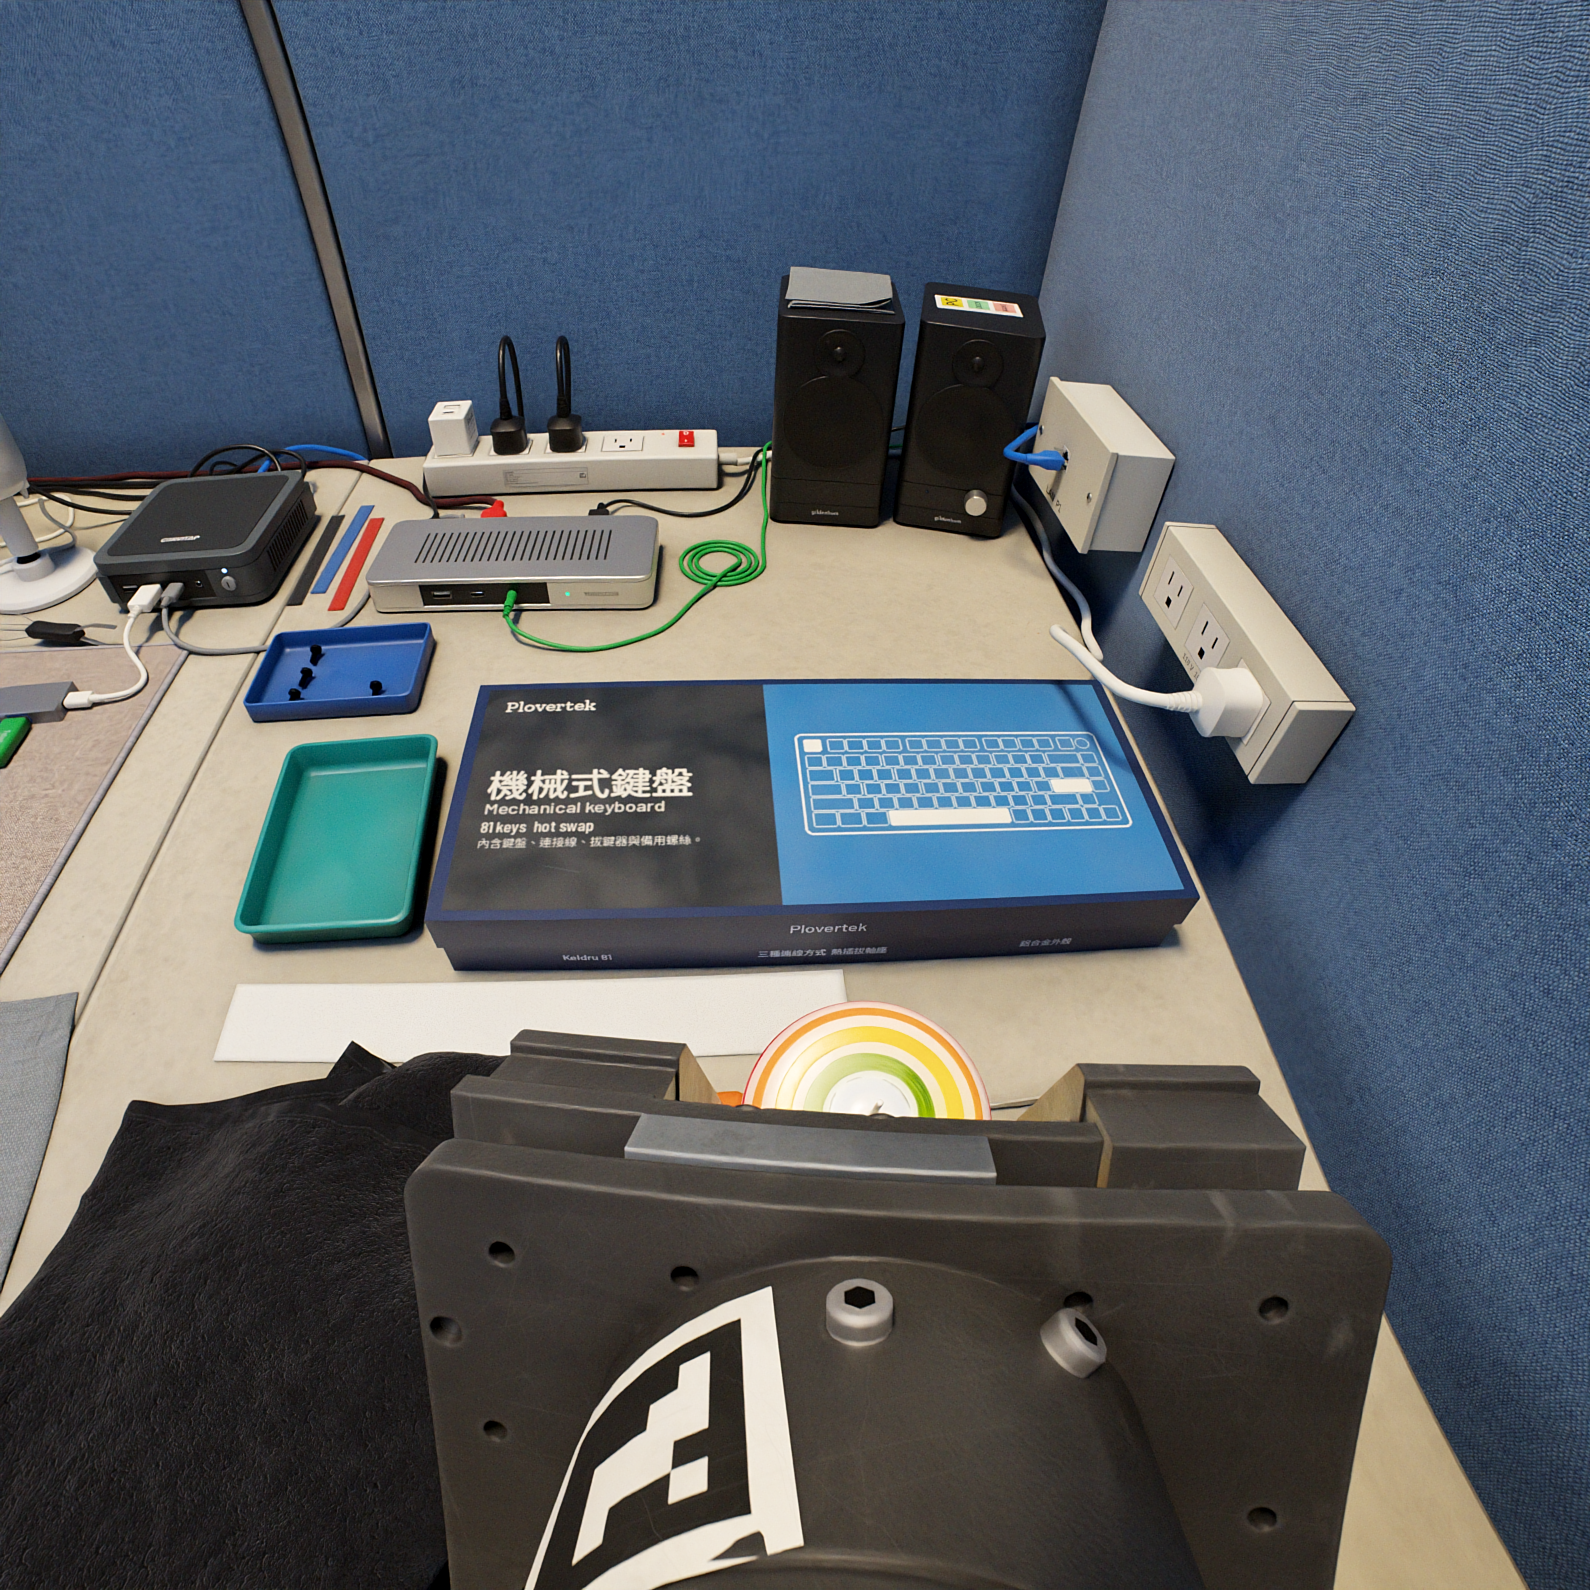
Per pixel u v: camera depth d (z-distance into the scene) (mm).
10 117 548
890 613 588
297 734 496
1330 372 351
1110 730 447
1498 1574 246
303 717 502
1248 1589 80
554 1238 84
